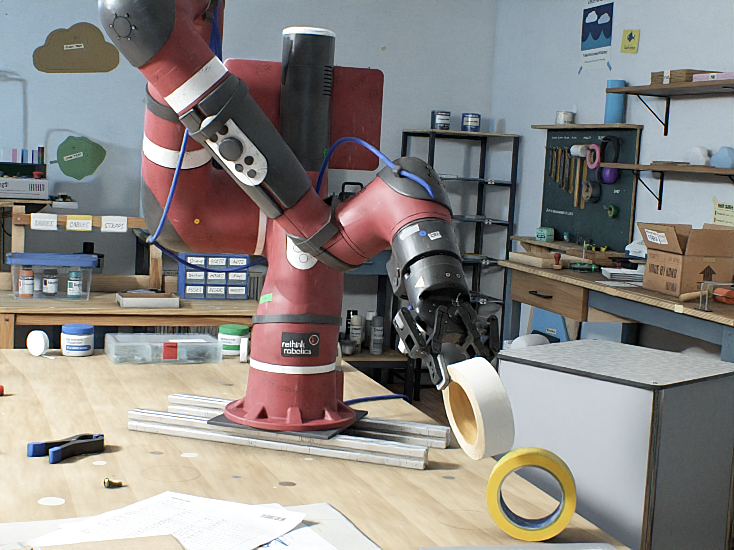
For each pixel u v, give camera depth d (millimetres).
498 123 6689
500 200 6639
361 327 6191
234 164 1517
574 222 5719
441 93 6698
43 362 2369
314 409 1796
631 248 4754
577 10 5802
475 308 6856
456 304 1426
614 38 5446
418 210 1469
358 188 6613
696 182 4781
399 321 1386
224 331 2561
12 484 1531
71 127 6103
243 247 1852
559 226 5871
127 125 6188
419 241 1444
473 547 1375
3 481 1542
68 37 6045
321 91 1776
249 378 1831
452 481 1662
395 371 6682
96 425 1872
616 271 4459
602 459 2530
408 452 1715
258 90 1804
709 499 2654
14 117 6012
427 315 1396
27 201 4773
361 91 1840
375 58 6556
